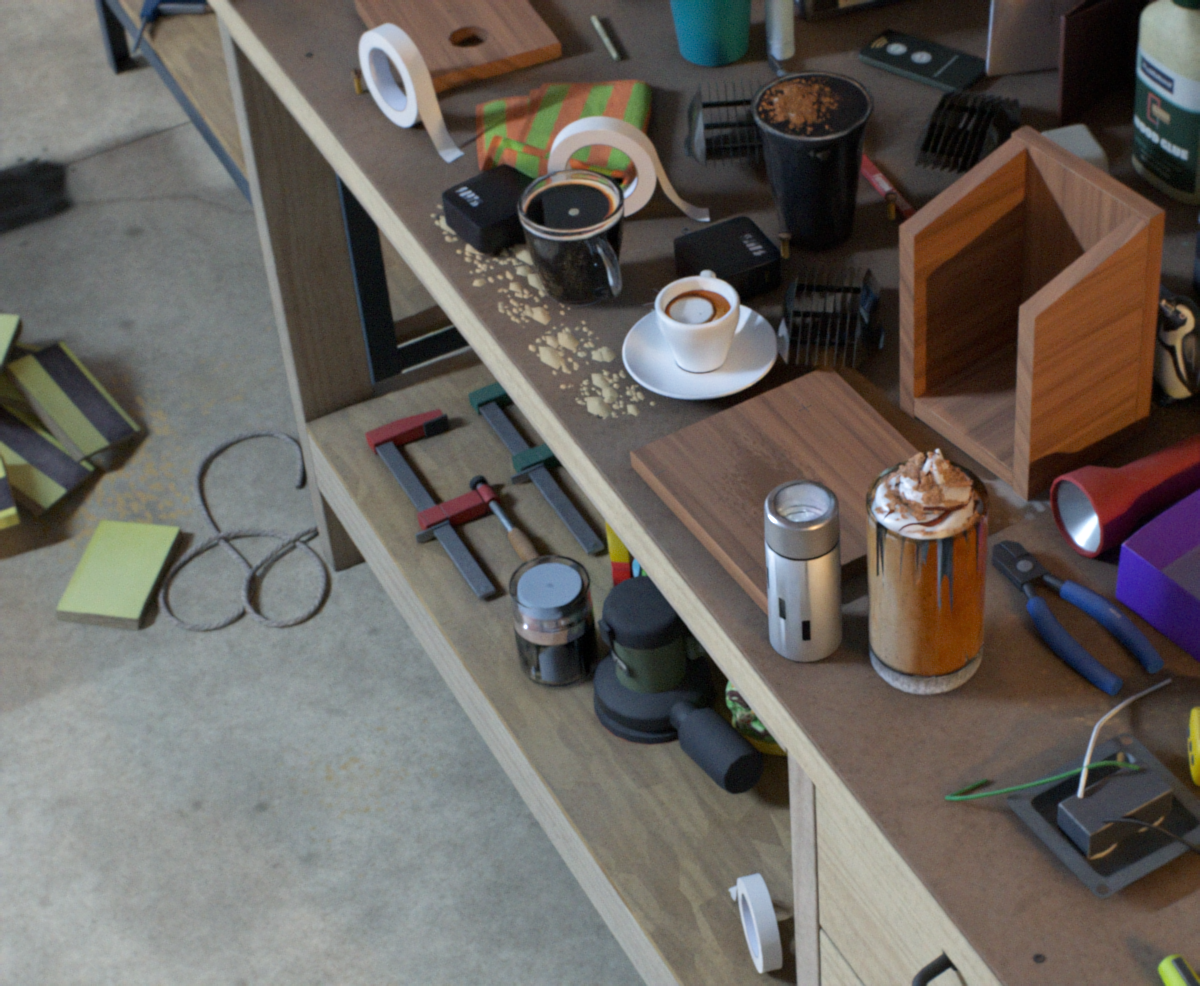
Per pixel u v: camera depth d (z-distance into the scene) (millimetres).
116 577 3202
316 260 2908
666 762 2639
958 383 1977
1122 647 1801
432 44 2361
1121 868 1661
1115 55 2244
